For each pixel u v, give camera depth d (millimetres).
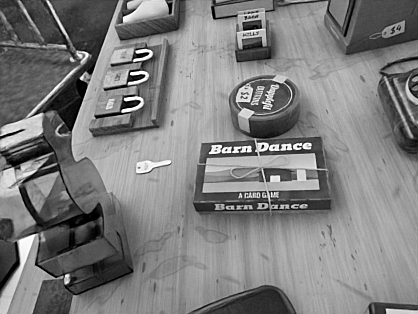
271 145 459
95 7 2830
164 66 661
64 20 2773
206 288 383
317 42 647
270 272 382
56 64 1730
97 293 403
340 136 490
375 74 561
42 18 2878
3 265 552
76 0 2998
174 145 538
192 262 406
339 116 515
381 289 351
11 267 548
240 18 657
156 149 539
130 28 767
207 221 439
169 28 769
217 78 630
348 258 377
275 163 439
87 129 602
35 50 1872
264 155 450
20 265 557
